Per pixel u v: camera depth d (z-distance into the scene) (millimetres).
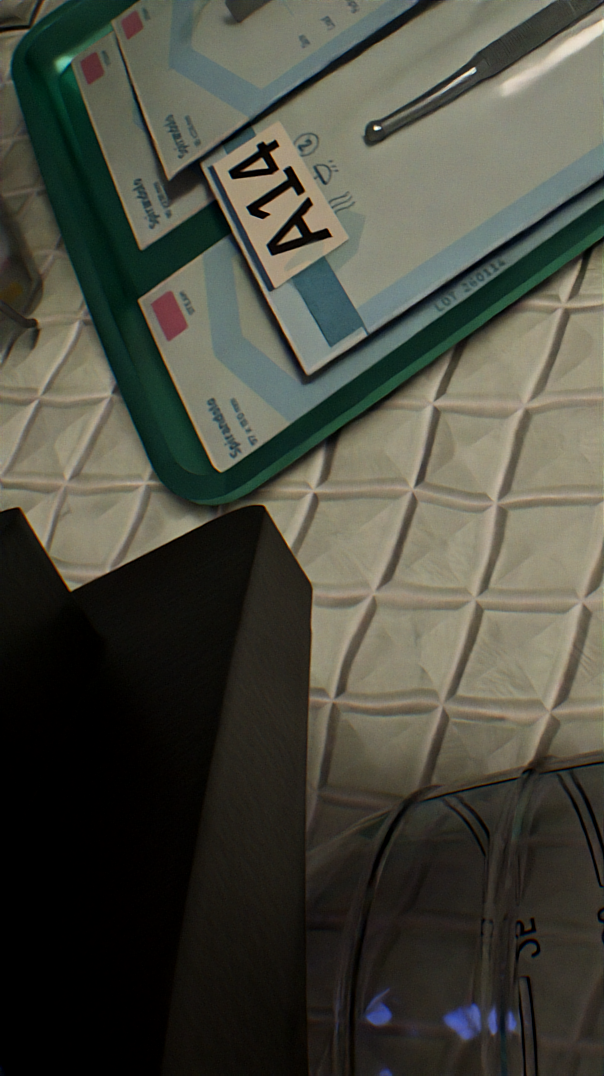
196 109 238
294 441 182
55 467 203
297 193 220
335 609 178
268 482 196
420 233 210
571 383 199
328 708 167
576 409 196
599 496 185
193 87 244
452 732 162
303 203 218
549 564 179
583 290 211
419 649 172
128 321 212
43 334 225
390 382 188
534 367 203
